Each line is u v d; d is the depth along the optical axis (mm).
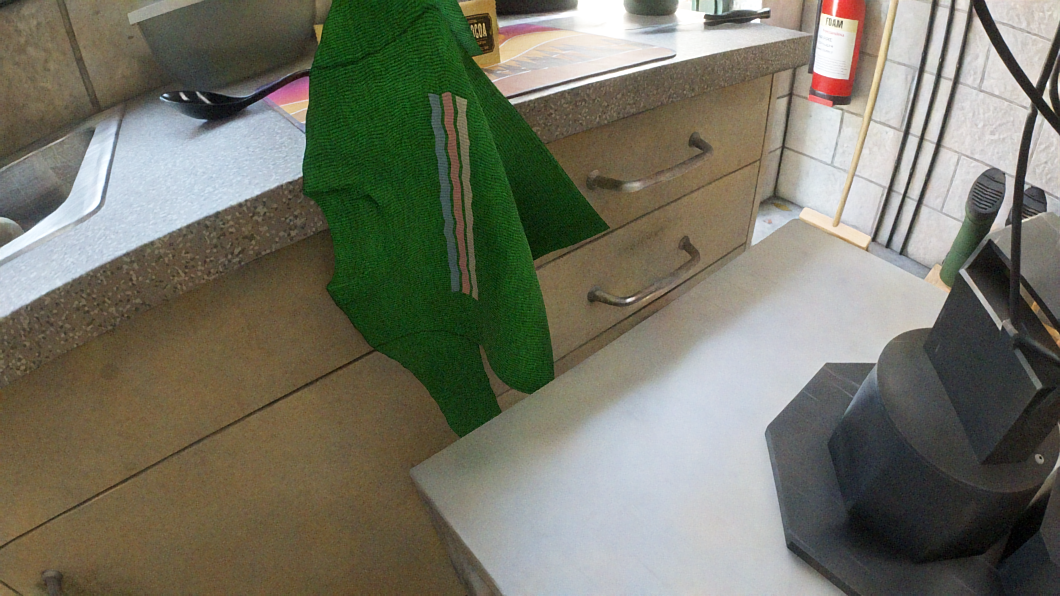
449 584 740
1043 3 918
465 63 318
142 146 405
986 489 191
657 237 622
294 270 359
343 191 309
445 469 330
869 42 1444
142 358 311
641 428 344
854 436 269
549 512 301
